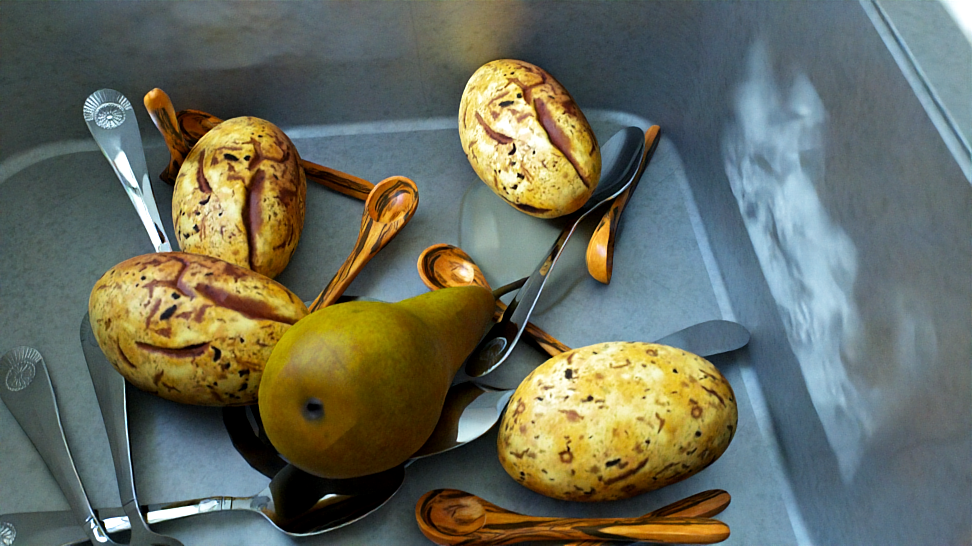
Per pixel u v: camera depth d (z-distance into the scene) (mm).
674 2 485
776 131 395
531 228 500
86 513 380
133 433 419
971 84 287
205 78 509
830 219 351
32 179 518
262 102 526
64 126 524
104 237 492
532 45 516
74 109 516
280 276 478
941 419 285
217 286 394
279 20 485
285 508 392
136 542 377
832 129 343
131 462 393
